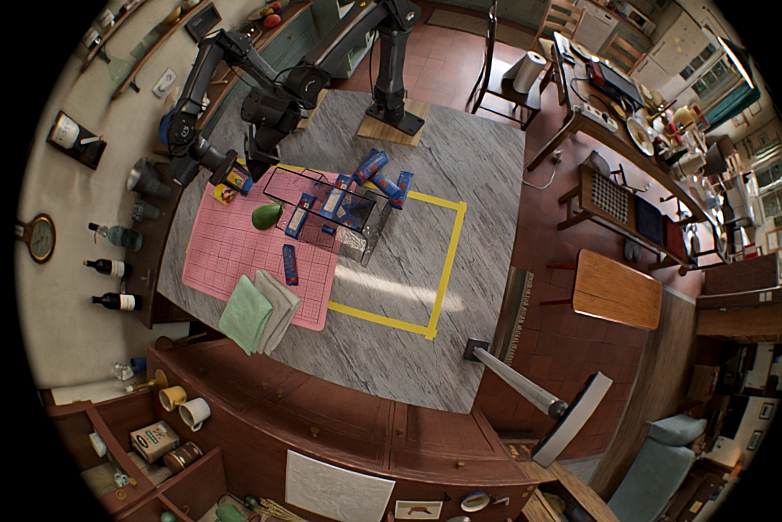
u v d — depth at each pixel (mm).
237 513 272
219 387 653
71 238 278
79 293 342
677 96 1753
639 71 1598
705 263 1593
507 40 1905
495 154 706
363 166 631
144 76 417
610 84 904
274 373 996
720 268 1220
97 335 448
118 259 631
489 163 700
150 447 317
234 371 830
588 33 1614
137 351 763
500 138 717
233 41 297
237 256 637
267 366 1036
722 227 938
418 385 601
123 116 416
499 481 542
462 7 2025
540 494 651
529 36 1955
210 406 534
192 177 401
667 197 1540
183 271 623
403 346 616
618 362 1423
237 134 707
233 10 668
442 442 815
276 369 1048
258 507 439
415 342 619
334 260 642
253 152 392
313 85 366
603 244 1565
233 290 621
